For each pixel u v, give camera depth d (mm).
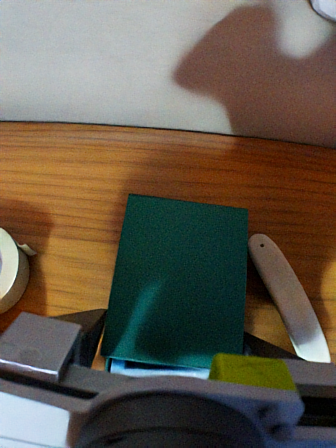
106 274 208
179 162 245
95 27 181
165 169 242
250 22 171
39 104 244
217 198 233
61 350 99
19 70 213
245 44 185
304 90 211
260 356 137
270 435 81
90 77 218
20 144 248
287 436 79
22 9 170
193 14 170
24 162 241
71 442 84
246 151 251
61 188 233
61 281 205
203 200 232
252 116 240
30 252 206
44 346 98
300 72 198
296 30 171
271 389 82
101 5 168
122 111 247
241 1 160
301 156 251
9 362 88
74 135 253
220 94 224
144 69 209
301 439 81
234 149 251
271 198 235
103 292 203
